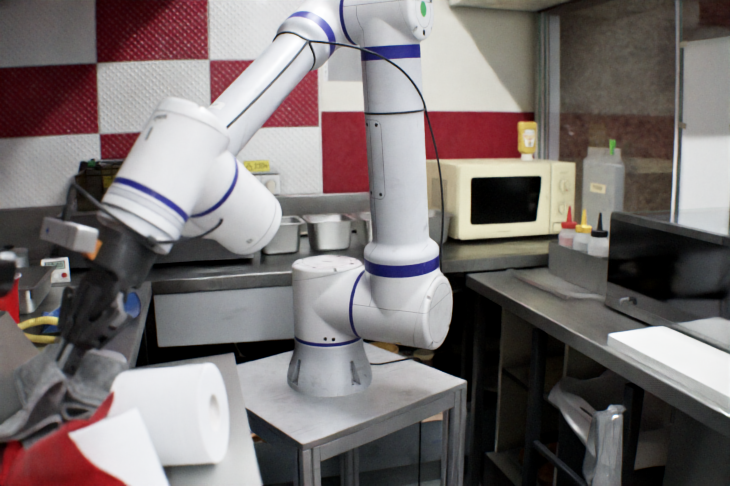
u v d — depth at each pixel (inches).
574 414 56.74
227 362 37.79
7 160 83.65
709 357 44.07
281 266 73.43
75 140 85.73
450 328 105.00
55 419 24.50
